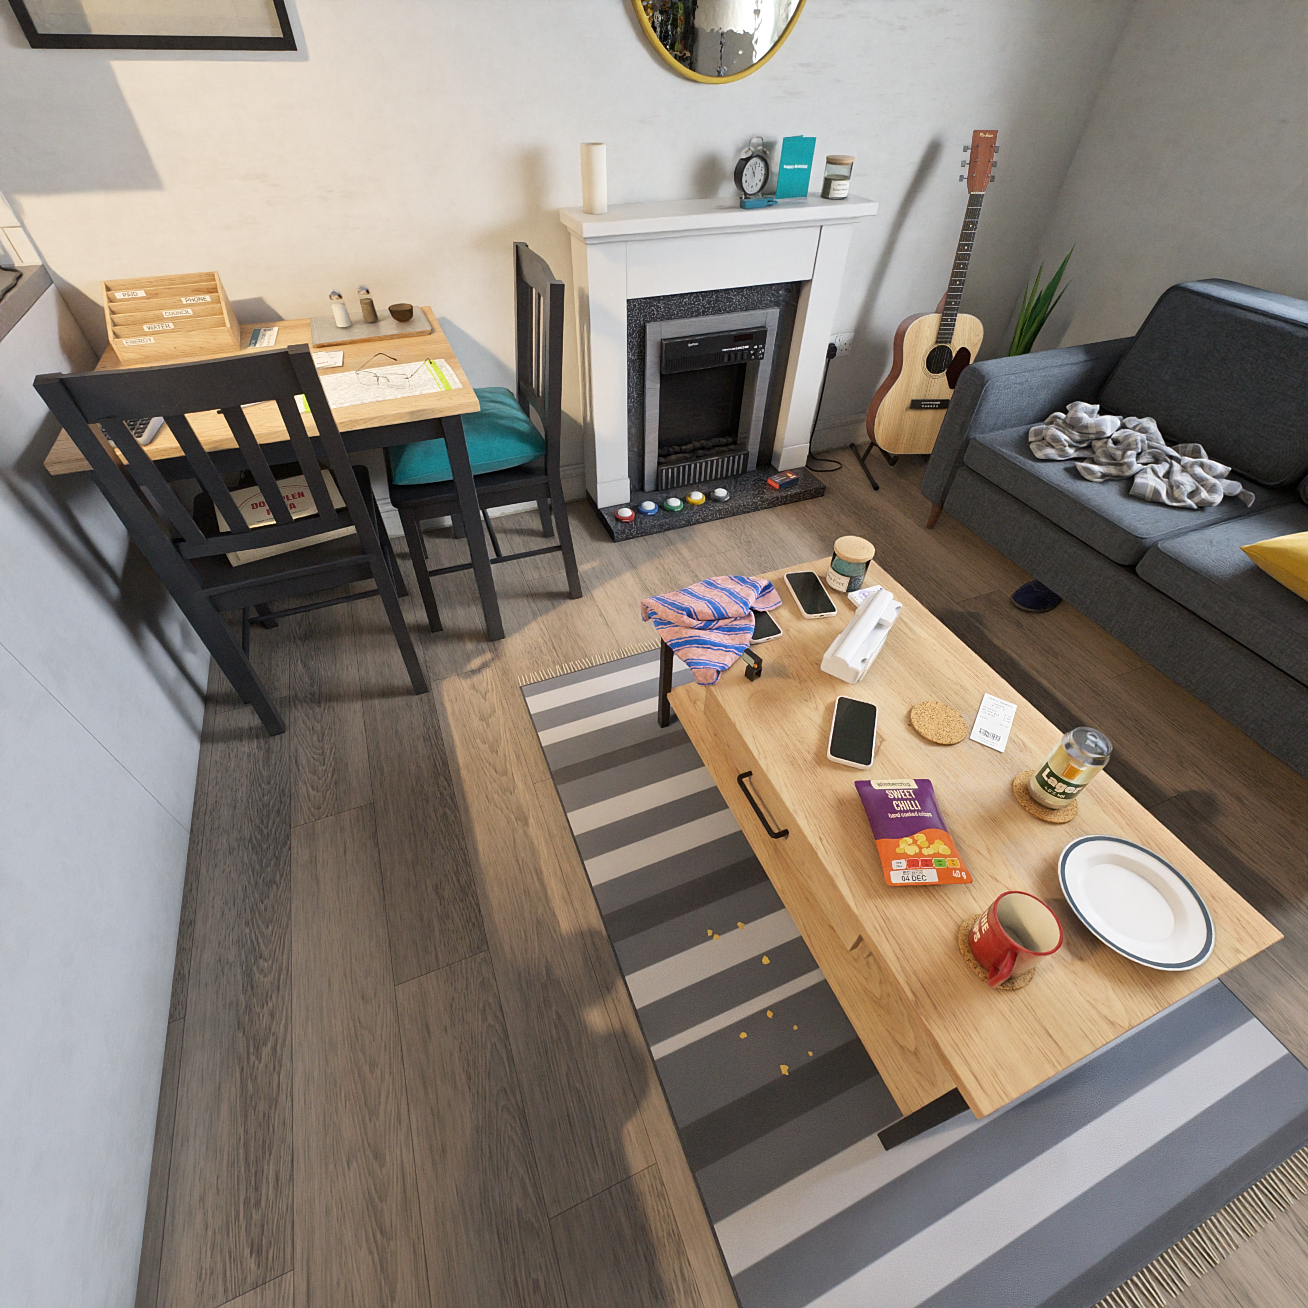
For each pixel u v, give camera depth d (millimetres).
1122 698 1770
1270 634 1397
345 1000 1194
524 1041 1150
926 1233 969
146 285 1527
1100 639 1942
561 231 1853
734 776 1395
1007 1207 992
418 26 1466
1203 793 1550
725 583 1368
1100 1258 952
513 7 1505
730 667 1244
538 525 2341
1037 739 1128
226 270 1623
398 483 1563
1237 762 1618
